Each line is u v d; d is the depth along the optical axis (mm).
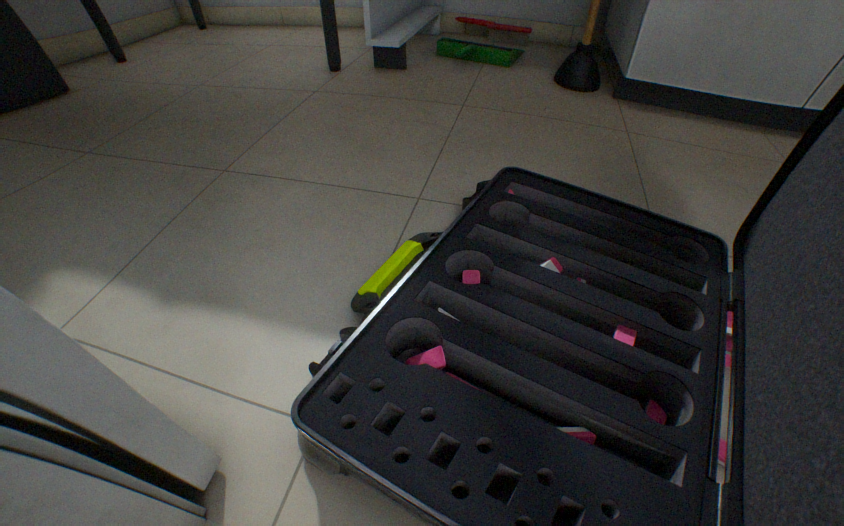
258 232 591
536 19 1314
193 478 306
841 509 185
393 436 311
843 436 199
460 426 317
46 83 973
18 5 1094
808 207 328
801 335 267
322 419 319
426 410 336
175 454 281
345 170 714
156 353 435
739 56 796
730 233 617
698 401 326
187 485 336
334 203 644
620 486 278
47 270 525
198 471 311
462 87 1007
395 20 1140
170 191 670
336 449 296
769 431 258
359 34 1388
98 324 461
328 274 533
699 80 854
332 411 325
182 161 744
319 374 344
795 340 272
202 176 703
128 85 1065
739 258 446
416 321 405
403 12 1191
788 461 228
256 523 318
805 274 293
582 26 1290
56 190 673
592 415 333
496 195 551
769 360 297
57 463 189
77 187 681
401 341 423
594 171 733
